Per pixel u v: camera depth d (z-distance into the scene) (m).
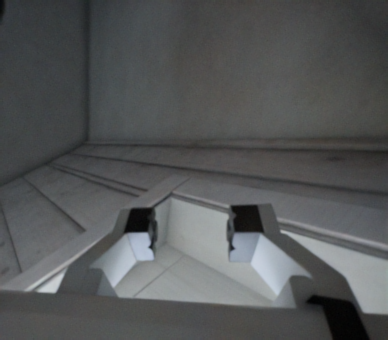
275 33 0.384
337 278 0.057
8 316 0.056
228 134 0.481
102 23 0.861
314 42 0.343
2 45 0.833
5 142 0.938
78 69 0.996
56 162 0.981
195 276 0.315
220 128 0.495
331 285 0.056
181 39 0.554
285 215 0.239
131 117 0.777
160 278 0.334
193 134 0.560
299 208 0.241
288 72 0.376
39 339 0.051
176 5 0.554
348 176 0.265
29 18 0.850
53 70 0.946
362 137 0.312
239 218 0.078
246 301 0.261
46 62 0.924
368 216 0.203
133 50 0.720
